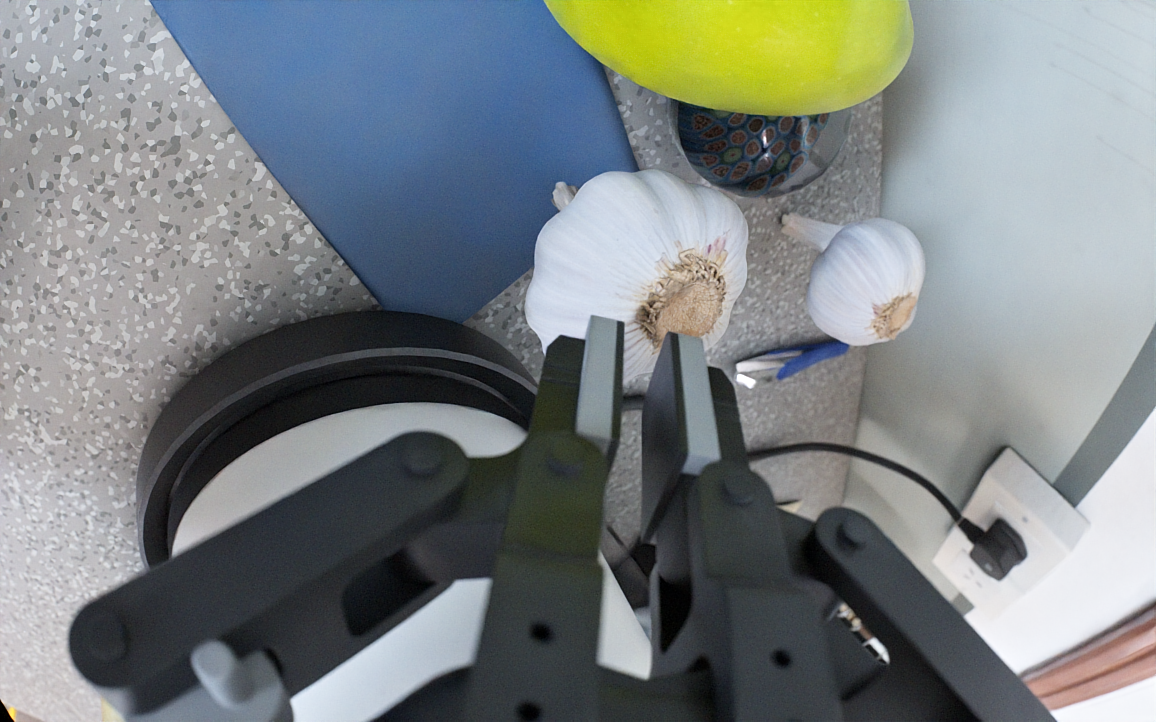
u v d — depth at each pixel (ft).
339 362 0.545
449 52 0.504
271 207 0.501
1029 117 0.665
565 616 0.187
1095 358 0.751
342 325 0.578
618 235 0.456
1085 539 0.927
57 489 0.490
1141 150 0.507
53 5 0.281
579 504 0.252
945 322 1.102
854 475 1.902
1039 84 0.616
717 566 0.236
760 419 1.235
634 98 0.644
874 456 1.301
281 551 0.195
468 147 0.571
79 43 0.315
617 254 0.454
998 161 0.768
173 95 0.393
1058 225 0.715
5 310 0.373
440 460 0.248
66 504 0.505
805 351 1.148
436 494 0.239
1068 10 0.501
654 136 0.688
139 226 0.432
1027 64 0.615
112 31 0.329
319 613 0.202
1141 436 0.698
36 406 0.435
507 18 0.511
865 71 0.344
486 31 0.509
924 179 0.948
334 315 0.588
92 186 0.385
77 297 0.422
